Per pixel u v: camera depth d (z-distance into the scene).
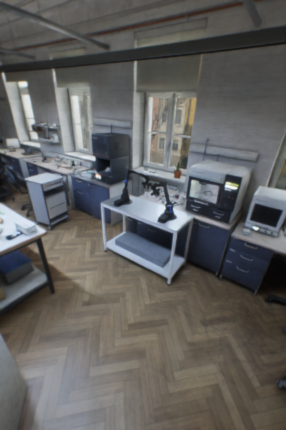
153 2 2.529
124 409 1.454
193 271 2.788
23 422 1.373
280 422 1.450
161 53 1.938
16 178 3.509
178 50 1.844
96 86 3.515
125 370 1.668
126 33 2.873
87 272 2.652
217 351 1.847
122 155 3.425
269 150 2.404
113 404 1.475
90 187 3.641
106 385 1.572
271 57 2.101
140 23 2.690
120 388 1.560
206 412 1.468
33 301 2.207
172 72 2.740
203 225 2.523
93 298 2.290
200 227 2.559
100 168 3.587
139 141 3.648
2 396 1.191
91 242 3.257
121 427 1.374
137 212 2.470
